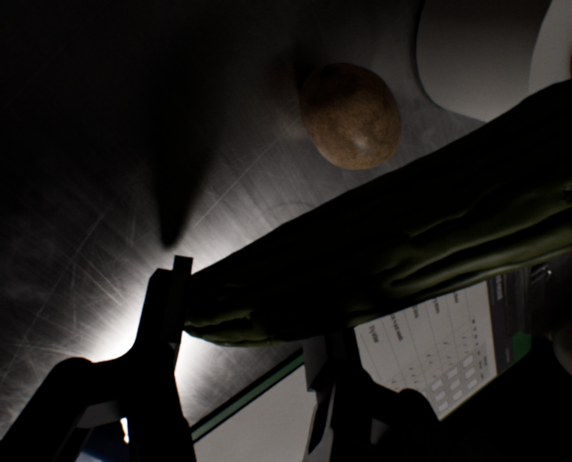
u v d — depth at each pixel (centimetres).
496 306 37.7
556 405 63.7
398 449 13.8
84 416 11.2
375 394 13.4
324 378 13.9
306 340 15.8
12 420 21.8
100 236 19.4
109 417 11.8
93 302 20.7
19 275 18.6
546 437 60.4
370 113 17.1
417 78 23.1
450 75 20.6
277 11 18.3
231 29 17.8
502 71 17.8
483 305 36.6
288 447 33.4
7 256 18.0
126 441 25.5
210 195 20.9
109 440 24.1
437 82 21.8
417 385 37.9
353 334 14.9
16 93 15.5
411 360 35.5
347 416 12.0
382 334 31.9
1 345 19.7
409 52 22.1
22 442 9.5
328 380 13.5
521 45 16.7
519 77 17.2
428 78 22.2
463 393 42.8
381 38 21.0
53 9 14.9
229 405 28.3
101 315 21.3
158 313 13.4
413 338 34.1
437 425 12.6
